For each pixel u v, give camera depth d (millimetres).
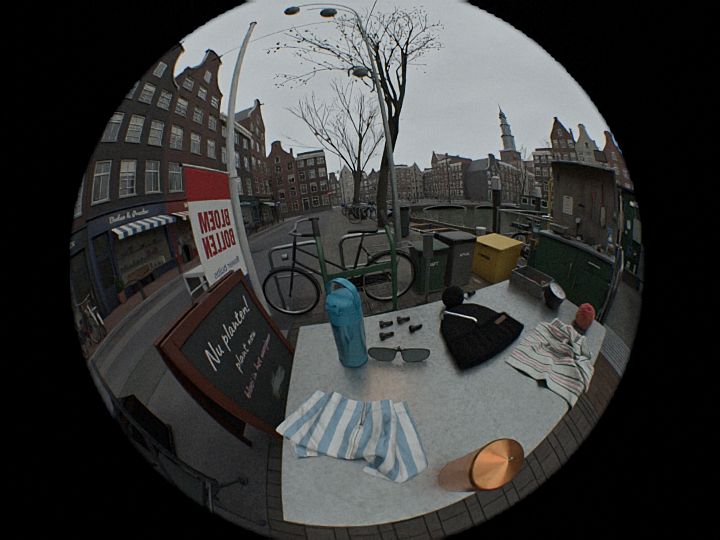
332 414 239
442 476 96
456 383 274
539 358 230
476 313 420
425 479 107
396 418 223
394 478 114
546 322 316
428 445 169
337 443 190
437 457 141
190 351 338
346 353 351
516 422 134
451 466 99
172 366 279
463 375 287
